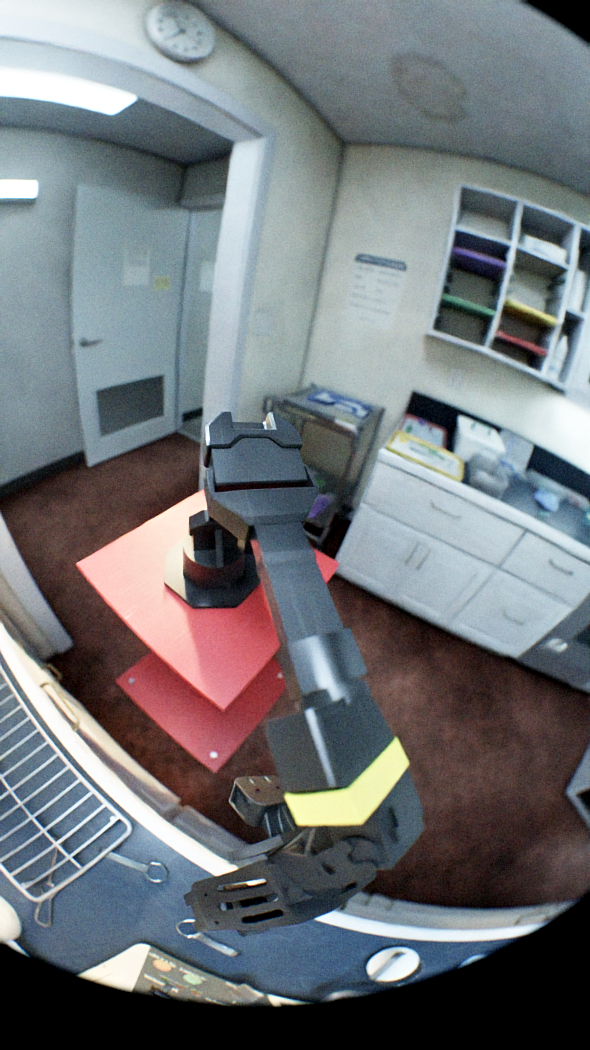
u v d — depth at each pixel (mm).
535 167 592
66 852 122
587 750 528
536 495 1014
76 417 2056
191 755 798
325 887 59
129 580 573
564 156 392
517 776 596
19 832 118
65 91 467
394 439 1273
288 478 283
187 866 150
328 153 1062
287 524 244
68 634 1108
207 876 141
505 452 1307
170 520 745
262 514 240
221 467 272
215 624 525
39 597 855
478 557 1069
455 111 514
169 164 1548
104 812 191
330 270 1532
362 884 78
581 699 822
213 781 722
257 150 778
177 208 1728
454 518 1086
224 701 402
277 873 88
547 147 413
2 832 105
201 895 62
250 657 477
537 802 432
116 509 1869
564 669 886
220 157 1497
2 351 1385
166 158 1496
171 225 1779
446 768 733
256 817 134
